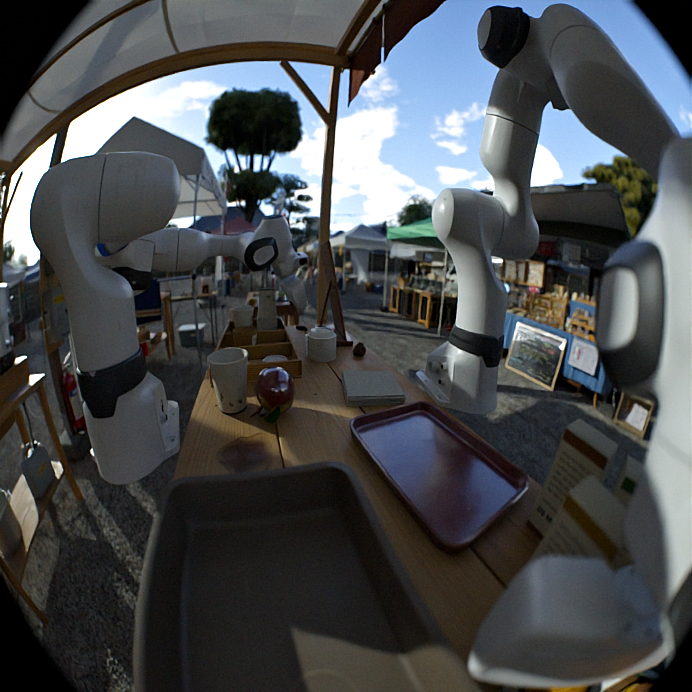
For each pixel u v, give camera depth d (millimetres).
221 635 118
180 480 202
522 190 349
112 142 930
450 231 420
